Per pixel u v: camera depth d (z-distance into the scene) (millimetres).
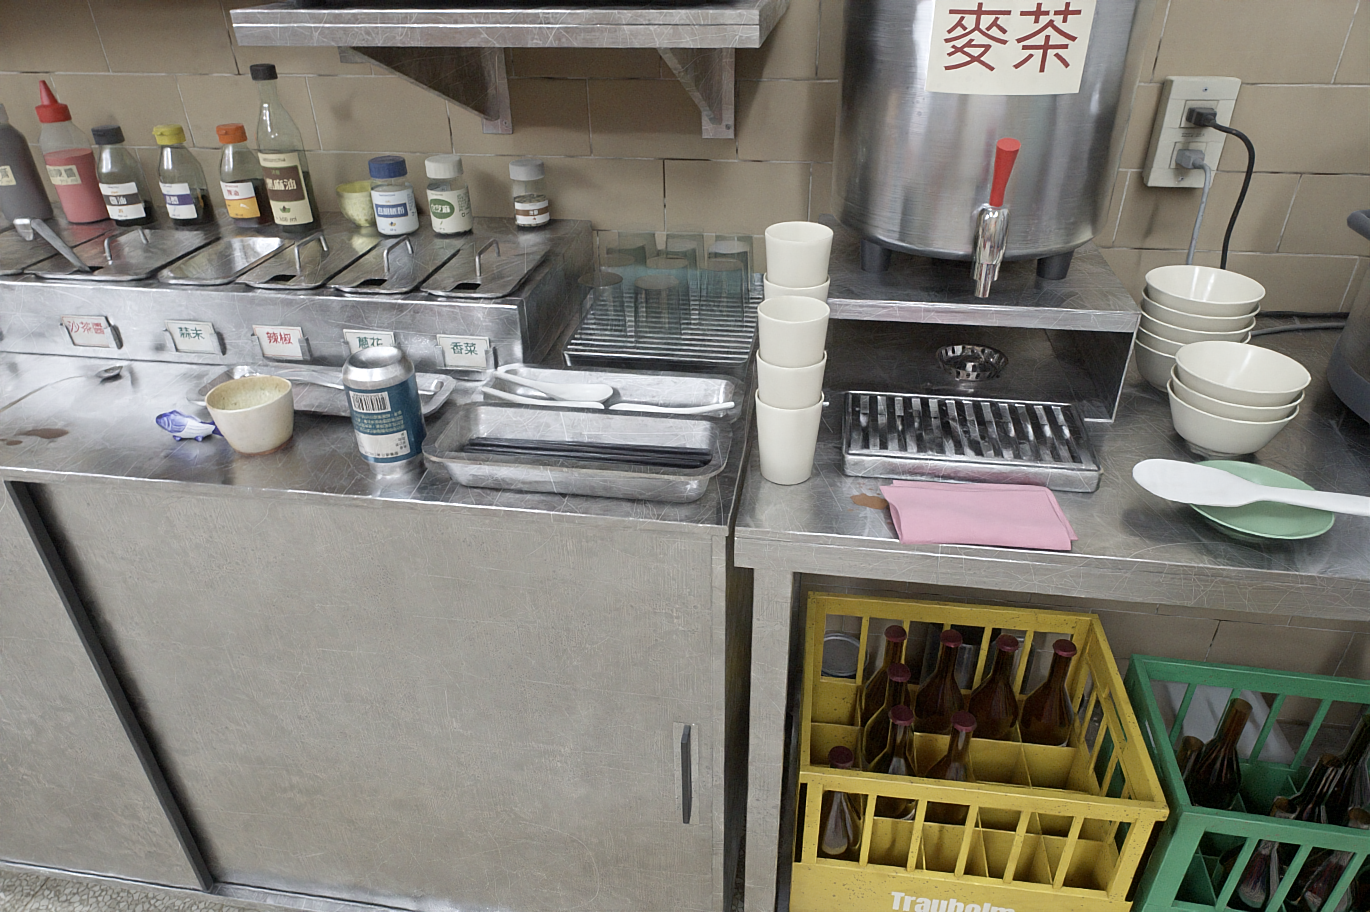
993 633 1490
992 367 1075
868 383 1046
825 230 854
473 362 1050
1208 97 1060
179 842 1245
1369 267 943
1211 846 1288
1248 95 1091
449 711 1041
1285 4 1038
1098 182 889
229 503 927
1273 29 1052
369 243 1182
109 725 1131
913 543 773
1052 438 926
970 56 808
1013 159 774
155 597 1020
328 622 996
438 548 913
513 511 837
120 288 1080
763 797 1020
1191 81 1054
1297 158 1118
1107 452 906
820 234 861
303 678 1052
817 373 804
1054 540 766
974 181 860
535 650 967
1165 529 793
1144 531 791
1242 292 984
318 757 1126
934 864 1281
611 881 1162
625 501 844
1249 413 841
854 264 1026
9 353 1155
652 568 882
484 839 1159
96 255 1156
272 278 1122
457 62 1097
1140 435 934
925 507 793
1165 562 754
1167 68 1090
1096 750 1265
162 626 1044
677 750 1011
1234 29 1058
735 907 1397
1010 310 913
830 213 1244
